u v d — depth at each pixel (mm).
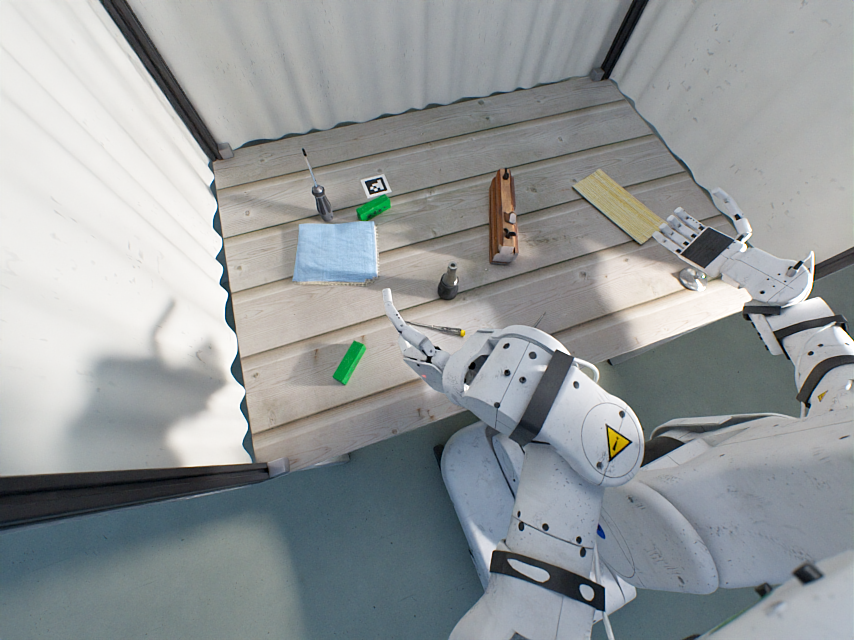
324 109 903
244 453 612
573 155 947
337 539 1171
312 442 636
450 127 974
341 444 636
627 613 1114
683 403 1392
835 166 662
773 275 578
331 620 1084
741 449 303
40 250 330
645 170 933
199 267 682
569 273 797
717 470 302
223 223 821
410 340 406
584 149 957
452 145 947
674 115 935
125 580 1106
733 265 623
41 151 365
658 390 1410
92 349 352
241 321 725
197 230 711
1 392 258
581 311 759
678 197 899
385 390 678
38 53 403
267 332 717
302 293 755
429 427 1325
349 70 836
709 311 769
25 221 319
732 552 293
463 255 807
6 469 246
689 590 321
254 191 862
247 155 909
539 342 315
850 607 86
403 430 649
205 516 1185
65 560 1121
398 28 796
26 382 278
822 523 233
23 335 290
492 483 912
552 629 254
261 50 747
